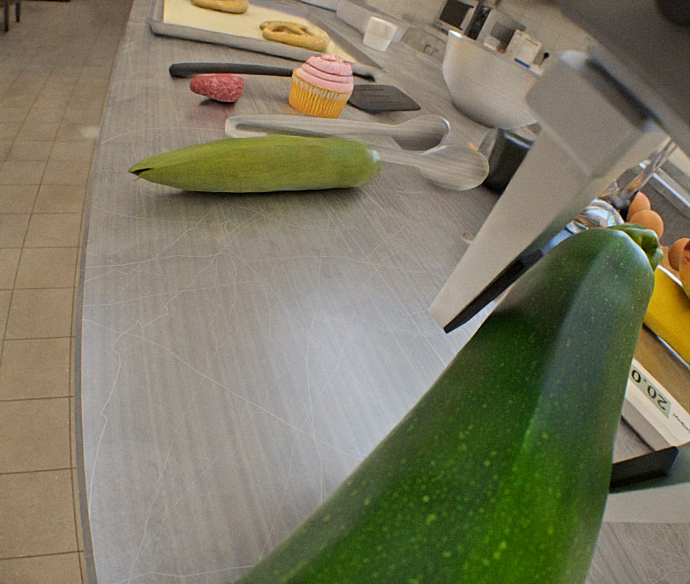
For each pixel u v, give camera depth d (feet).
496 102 1.827
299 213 0.823
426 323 0.713
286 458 0.455
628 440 0.671
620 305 0.273
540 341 0.244
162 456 0.405
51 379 3.121
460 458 0.186
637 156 0.181
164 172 0.667
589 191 0.200
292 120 1.044
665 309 0.953
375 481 0.196
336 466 0.469
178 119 0.953
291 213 0.814
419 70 2.638
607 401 0.221
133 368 0.465
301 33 1.887
